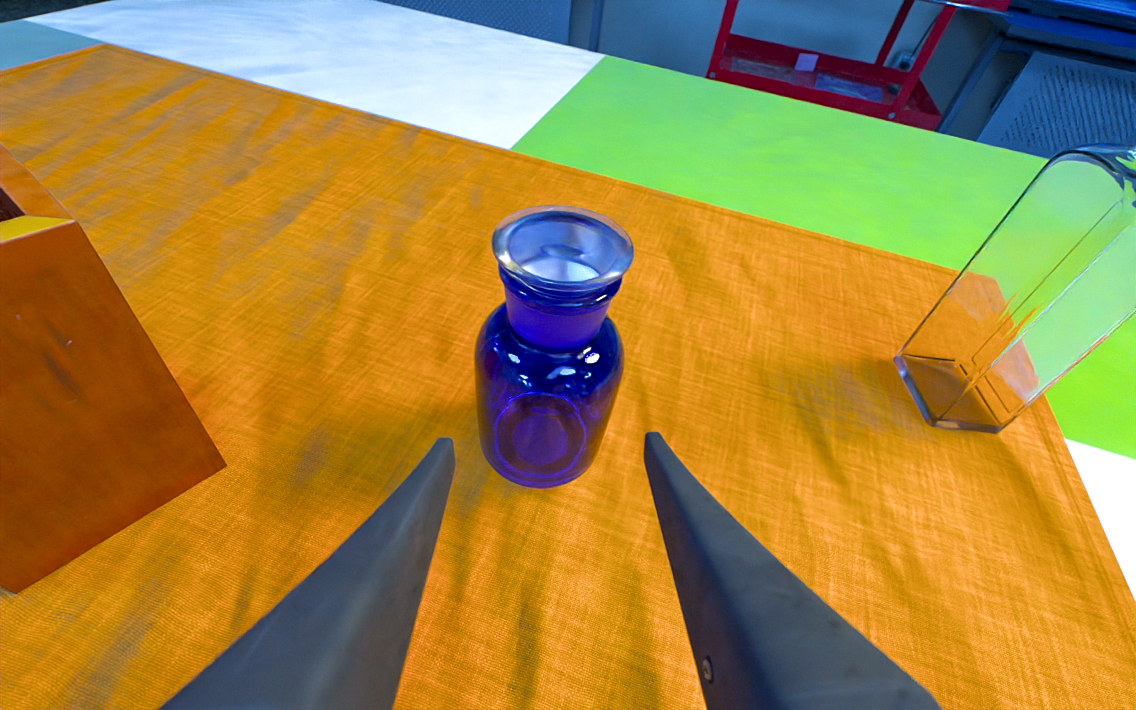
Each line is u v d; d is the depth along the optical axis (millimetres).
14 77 437
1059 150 1884
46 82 438
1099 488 271
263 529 205
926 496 254
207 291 291
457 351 282
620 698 180
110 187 347
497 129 483
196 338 267
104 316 155
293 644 63
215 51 529
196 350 262
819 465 259
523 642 188
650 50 2493
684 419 269
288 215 349
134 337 165
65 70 458
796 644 62
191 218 335
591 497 231
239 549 198
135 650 172
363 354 273
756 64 1861
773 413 279
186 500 209
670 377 288
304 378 258
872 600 214
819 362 312
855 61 1907
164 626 178
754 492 243
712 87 638
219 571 192
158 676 168
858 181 499
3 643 169
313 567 197
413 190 390
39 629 173
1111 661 209
